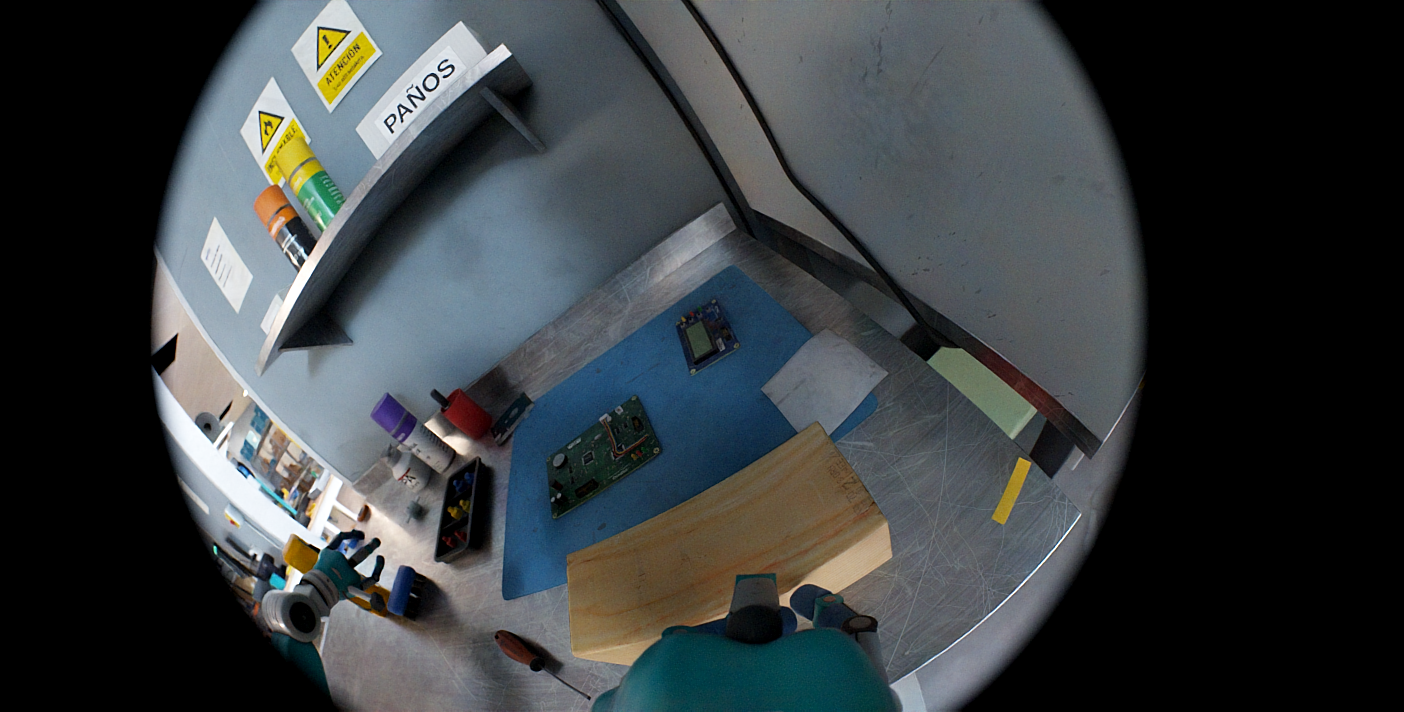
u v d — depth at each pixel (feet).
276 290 1.711
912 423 0.775
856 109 0.716
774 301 1.489
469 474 1.719
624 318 2.167
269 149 1.291
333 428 2.303
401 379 2.251
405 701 0.695
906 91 0.522
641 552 0.672
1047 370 0.470
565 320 2.247
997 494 0.486
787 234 1.827
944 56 0.372
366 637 1.105
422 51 1.400
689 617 0.500
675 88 1.809
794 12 0.630
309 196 1.180
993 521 0.453
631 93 1.784
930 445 0.698
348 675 0.862
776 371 1.216
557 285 2.200
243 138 1.167
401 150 1.069
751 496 0.643
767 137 1.228
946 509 0.559
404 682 0.792
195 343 5.743
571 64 1.646
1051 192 0.312
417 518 1.818
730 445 1.103
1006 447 0.537
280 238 1.227
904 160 0.674
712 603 0.503
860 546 0.459
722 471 1.046
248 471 3.947
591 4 1.496
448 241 1.936
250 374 1.881
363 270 1.865
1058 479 1.535
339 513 11.549
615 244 2.160
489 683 0.735
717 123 1.658
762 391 1.189
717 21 0.942
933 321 0.929
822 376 1.076
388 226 1.799
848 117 0.768
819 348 1.163
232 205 1.322
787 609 0.369
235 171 1.235
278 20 0.890
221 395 10.494
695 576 0.566
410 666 0.870
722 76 1.234
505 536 1.313
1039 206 0.354
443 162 1.731
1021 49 0.218
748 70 1.038
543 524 1.265
